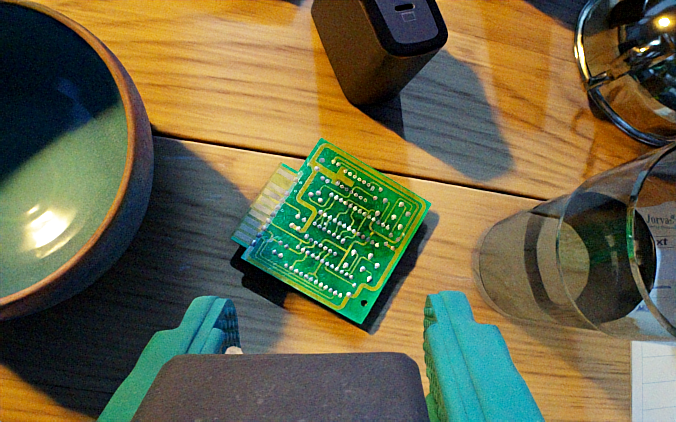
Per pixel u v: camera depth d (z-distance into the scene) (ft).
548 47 1.018
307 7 0.916
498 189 0.945
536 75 1.000
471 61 0.972
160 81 0.840
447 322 0.452
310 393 0.193
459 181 0.930
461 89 0.958
